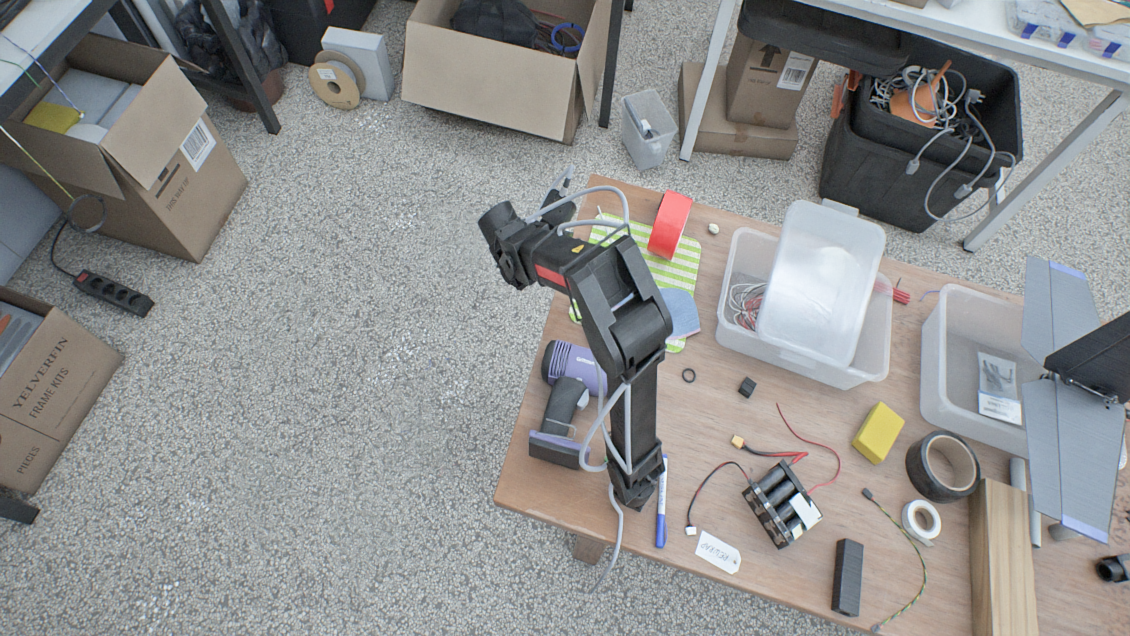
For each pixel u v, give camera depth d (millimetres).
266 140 2166
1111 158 2298
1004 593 847
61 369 1569
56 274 1883
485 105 1989
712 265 1132
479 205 2069
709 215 1185
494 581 1534
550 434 891
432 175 2121
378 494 1619
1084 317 952
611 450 780
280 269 1924
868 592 883
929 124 1809
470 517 1603
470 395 1758
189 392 1726
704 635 1496
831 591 881
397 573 1532
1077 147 1639
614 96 2333
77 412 1649
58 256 1913
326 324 1842
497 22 2094
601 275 639
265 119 2115
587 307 614
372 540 1566
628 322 628
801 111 2340
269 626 1465
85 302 1843
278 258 1942
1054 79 2491
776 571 891
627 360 628
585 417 988
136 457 1636
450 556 1556
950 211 2145
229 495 1601
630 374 644
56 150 1524
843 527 924
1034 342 926
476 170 2139
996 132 1852
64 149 1512
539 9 2332
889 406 1018
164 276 1895
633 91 2350
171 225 1765
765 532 916
